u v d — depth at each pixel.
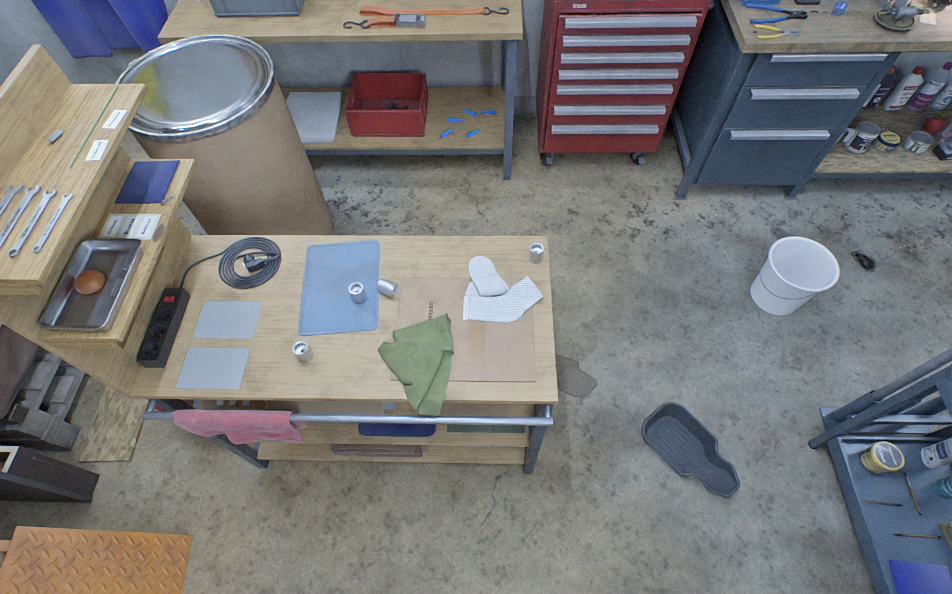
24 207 0.944
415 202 2.751
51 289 1.089
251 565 1.875
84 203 0.963
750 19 2.000
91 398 2.226
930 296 2.372
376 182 2.834
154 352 1.365
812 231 2.581
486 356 1.355
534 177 2.821
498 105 2.807
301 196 2.263
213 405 1.563
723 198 2.708
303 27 2.141
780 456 2.022
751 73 2.064
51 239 0.909
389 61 2.795
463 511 1.950
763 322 2.326
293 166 2.146
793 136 2.286
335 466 2.049
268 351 1.385
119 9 2.453
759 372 2.204
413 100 2.838
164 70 1.930
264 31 2.134
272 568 1.868
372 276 1.497
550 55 2.246
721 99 2.195
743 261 2.500
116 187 1.272
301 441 1.455
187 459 2.079
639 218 2.654
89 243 1.157
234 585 1.843
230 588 1.838
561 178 2.812
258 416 1.336
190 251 1.566
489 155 2.917
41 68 1.062
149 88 1.877
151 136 1.754
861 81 2.083
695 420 2.030
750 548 1.859
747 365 2.222
